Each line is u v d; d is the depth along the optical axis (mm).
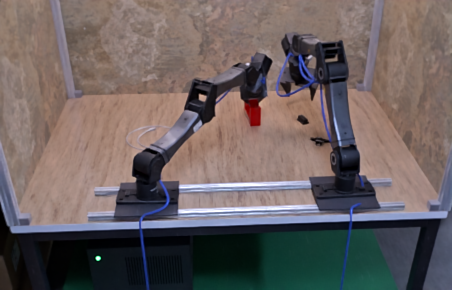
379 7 2289
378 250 2390
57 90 2259
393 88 2196
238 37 2348
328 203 1720
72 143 2090
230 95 2456
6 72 1683
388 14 2225
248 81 1936
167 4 2253
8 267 2163
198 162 1976
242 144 2086
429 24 1827
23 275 2363
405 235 2856
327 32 2359
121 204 1714
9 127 1692
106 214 1681
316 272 2273
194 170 1931
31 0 1955
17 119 1767
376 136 2140
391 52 2205
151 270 2104
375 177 1895
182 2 2252
